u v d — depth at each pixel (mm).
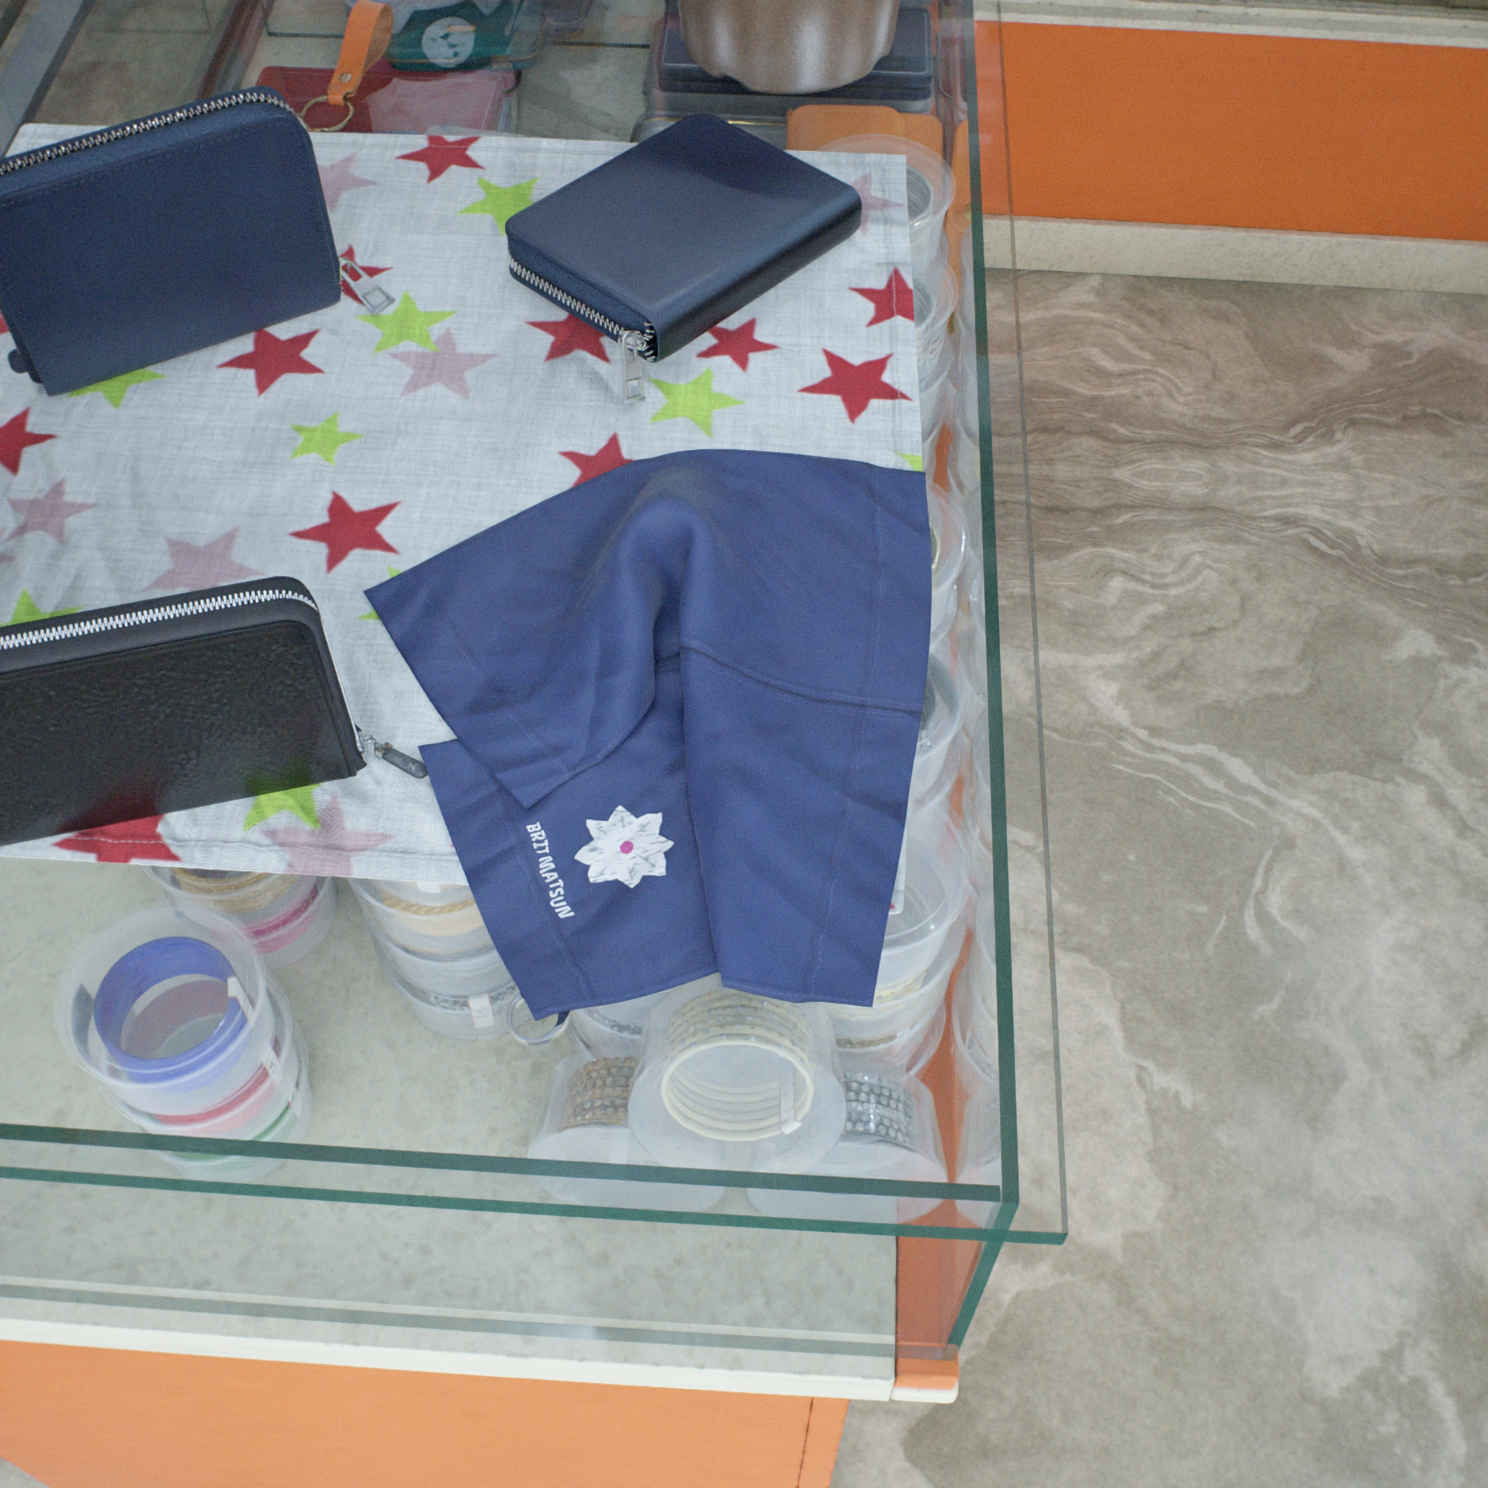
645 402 778
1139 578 1987
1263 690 1894
